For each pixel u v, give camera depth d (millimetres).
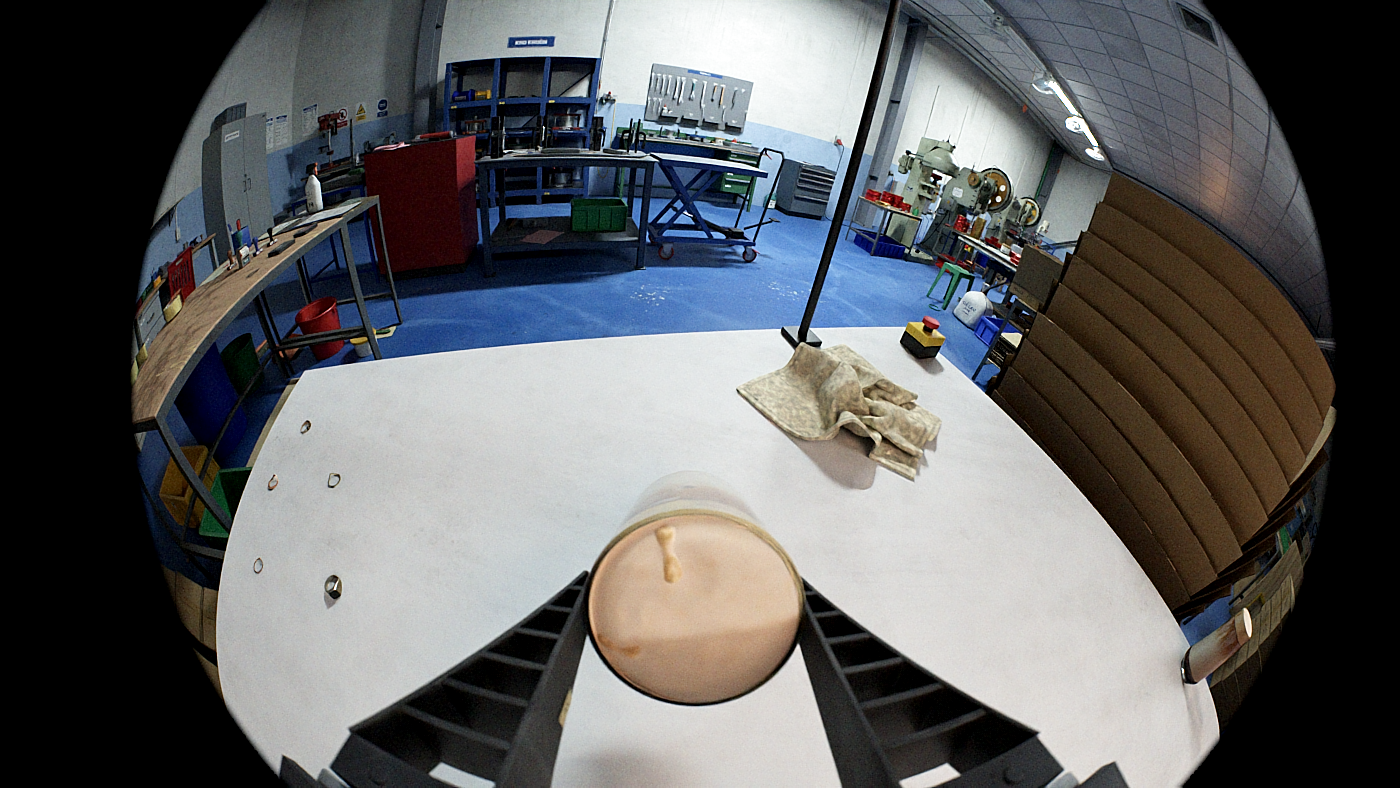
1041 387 697
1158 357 425
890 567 353
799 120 4843
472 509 310
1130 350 483
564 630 79
